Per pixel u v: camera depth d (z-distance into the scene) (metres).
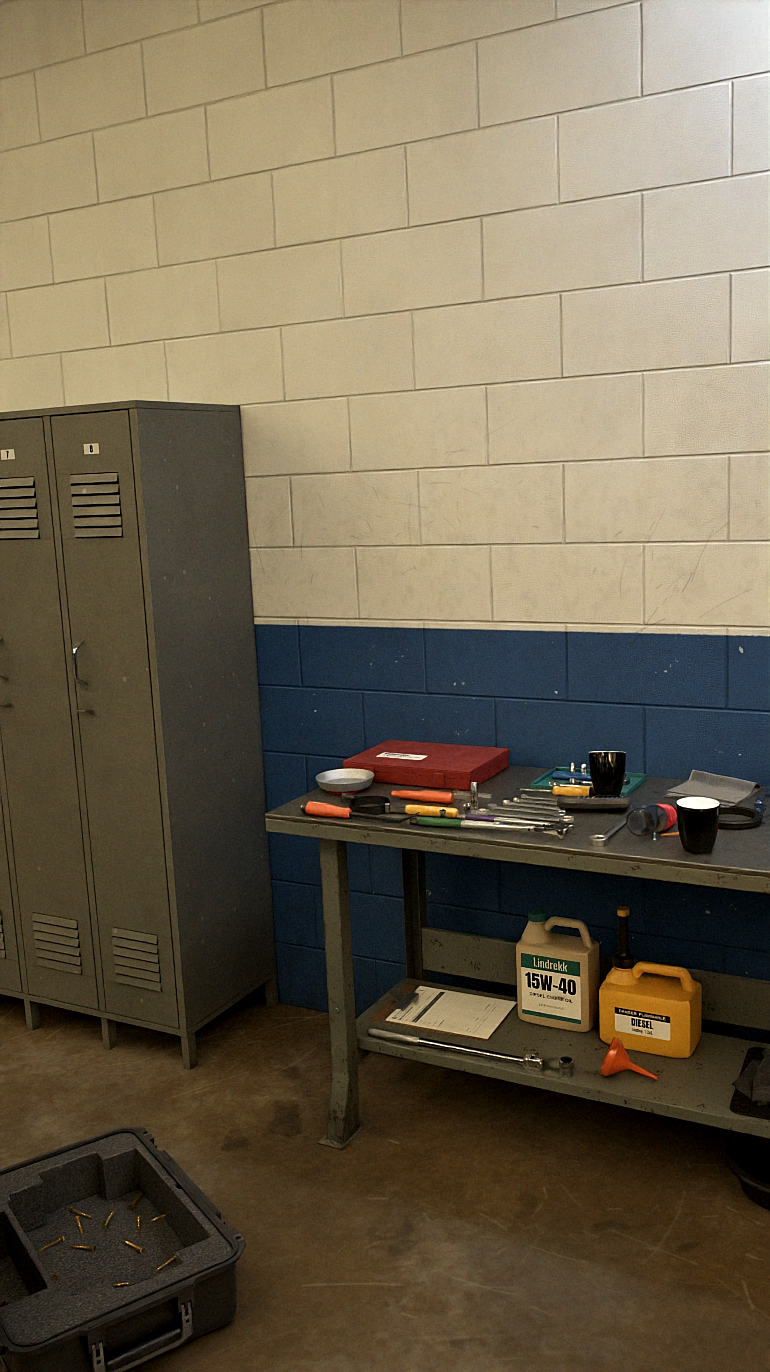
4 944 3.551
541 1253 2.450
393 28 2.934
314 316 3.185
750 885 2.251
